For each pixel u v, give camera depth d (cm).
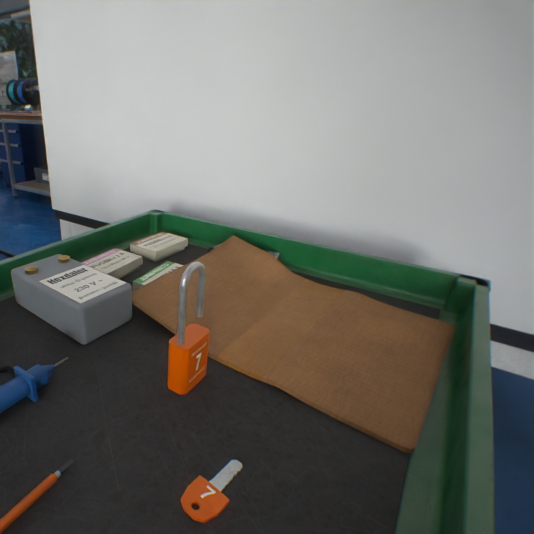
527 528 78.4
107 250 59.9
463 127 51.3
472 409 24.3
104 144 93.8
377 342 36.4
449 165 53.6
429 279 44.4
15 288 42.7
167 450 25.7
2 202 423.8
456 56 49.4
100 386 31.5
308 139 64.0
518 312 54.4
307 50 59.5
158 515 21.7
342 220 65.0
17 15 372.2
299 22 58.9
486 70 48.1
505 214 51.7
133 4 75.6
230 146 73.2
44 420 28.2
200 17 68.2
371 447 25.9
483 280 41.7
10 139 451.3
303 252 52.9
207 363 34.3
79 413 28.8
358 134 59.2
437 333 37.8
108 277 40.1
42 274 40.9
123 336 38.2
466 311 39.8
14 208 400.1
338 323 39.0
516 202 50.6
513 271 53.2
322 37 57.7
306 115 62.9
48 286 38.3
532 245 51.1
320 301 43.6
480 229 53.9
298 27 59.2
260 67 64.8
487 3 46.0
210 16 67.1
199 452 25.6
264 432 27.1
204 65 70.8
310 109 62.2
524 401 111.5
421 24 50.4
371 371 32.5
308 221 68.8
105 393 30.8
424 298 45.3
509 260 53.1
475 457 21.1
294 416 28.5
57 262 43.9
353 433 27.0
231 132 72.1
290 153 66.6
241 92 68.3
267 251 56.3
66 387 31.4
